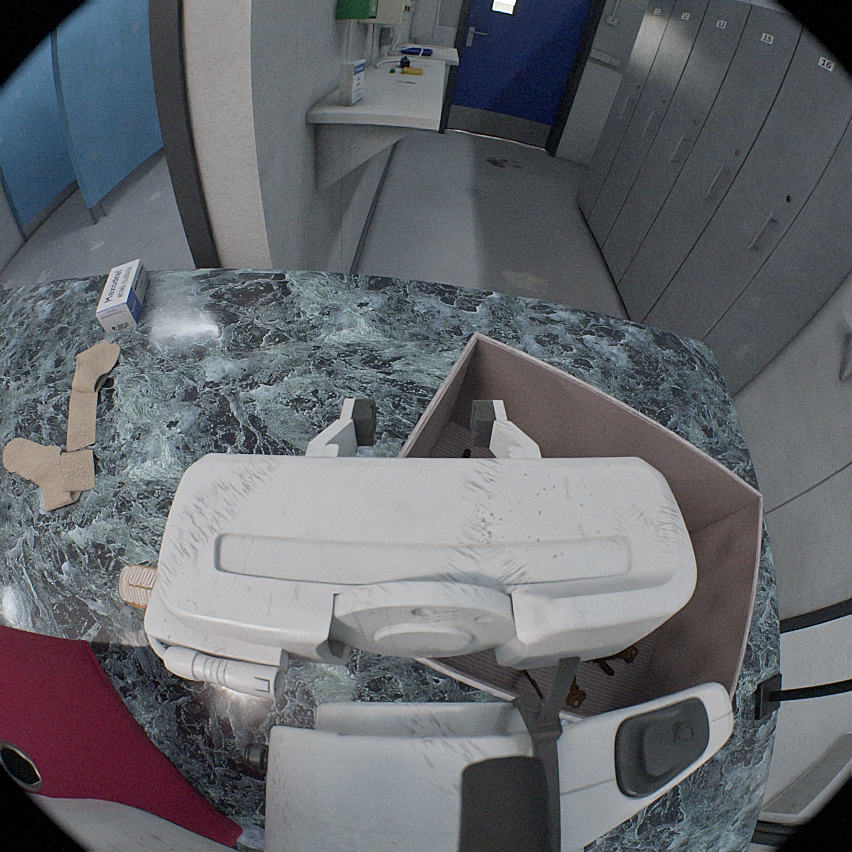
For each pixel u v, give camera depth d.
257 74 0.333
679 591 0.099
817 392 0.975
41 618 0.255
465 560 0.121
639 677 0.333
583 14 1.682
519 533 0.126
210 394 0.442
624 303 1.749
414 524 0.128
